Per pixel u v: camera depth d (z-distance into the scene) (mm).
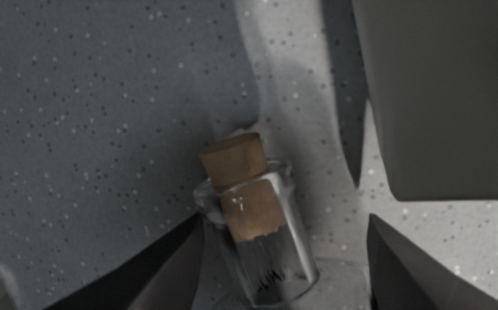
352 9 118
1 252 168
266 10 123
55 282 166
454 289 80
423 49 77
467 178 79
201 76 132
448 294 78
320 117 128
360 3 82
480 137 76
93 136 144
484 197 79
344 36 121
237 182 106
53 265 163
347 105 126
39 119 147
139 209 148
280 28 123
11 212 161
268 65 127
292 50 124
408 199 88
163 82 134
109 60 136
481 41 71
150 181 144
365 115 125
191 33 129
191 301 113
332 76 124
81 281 162
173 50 131
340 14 119
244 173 107
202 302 153
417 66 78
